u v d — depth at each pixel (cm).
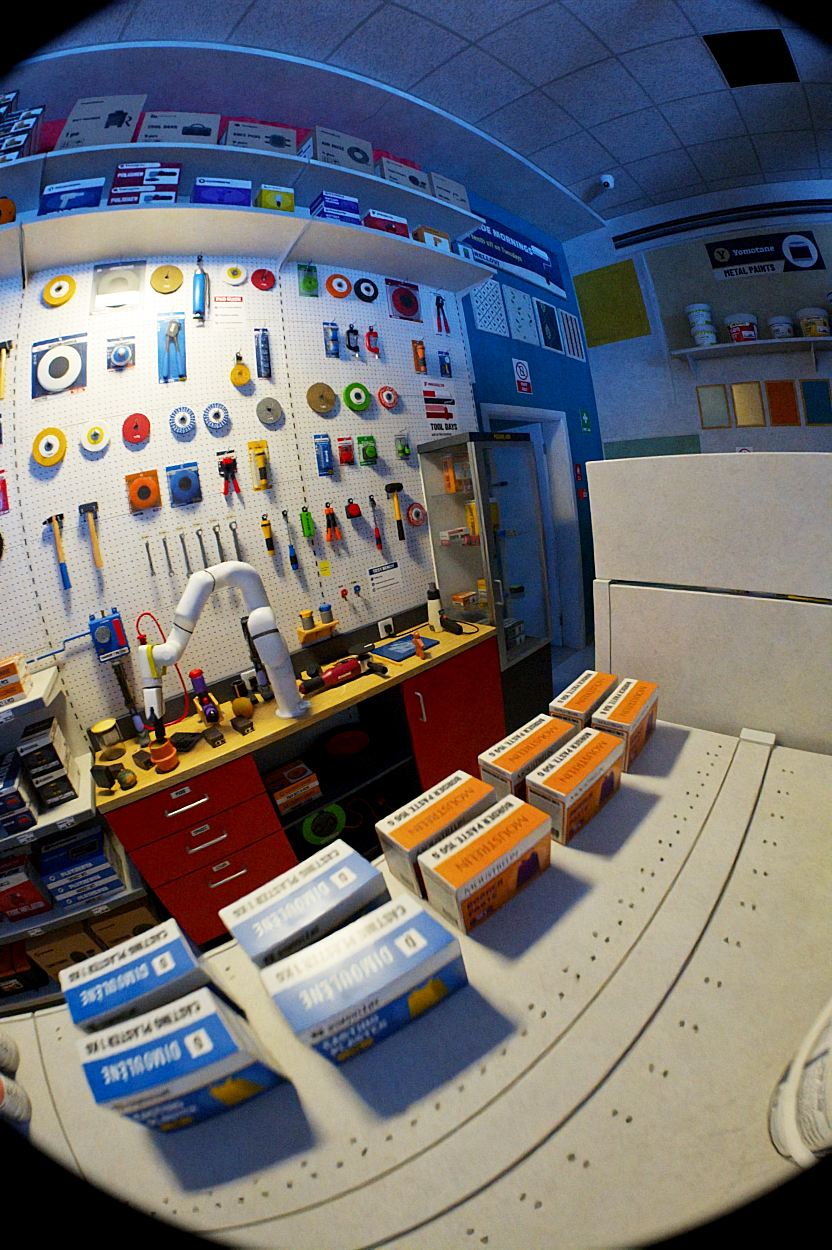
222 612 166.2
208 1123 10.8
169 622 150.6
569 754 49.0
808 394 227.8
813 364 214.4
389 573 223.6
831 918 20.5
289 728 143.0
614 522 65.9
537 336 306.9
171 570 146.7
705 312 252.2
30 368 93.8
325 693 165.9
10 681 82.6
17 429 96.1
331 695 163.5
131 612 139.3
